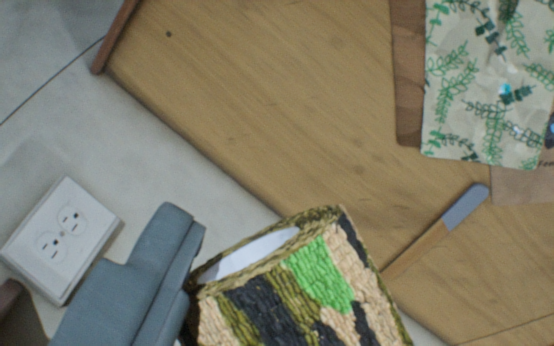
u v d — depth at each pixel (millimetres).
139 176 528
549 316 596
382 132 482
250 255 121
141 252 73
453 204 512
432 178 500
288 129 524
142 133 559
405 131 468
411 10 375
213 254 543
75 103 513
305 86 475
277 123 523
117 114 547
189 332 88
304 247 86
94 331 54
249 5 429
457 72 397
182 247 79
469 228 531
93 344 53
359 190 551
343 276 90
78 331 53
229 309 83
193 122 567
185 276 74
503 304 611
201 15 454
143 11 472
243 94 510
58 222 407
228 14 444
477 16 351
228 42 468
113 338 55
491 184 473
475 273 584
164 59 512
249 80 494
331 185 562
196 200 565
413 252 589
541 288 559
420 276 626
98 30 586
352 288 90
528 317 614
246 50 468
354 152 514
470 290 612
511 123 408
